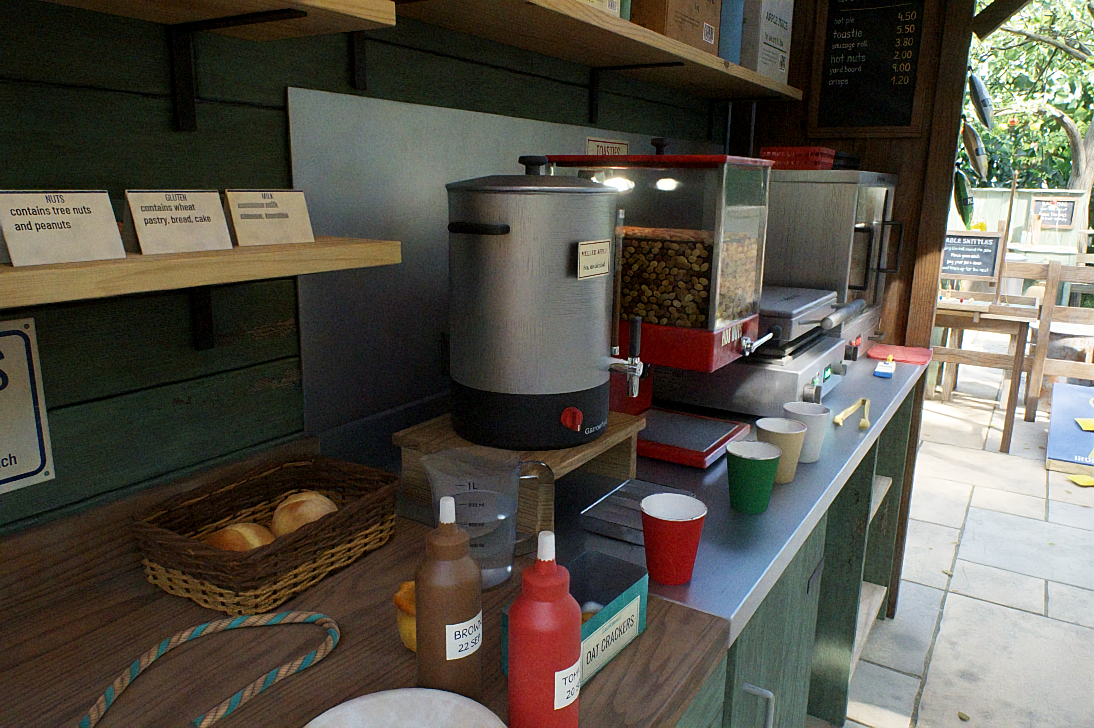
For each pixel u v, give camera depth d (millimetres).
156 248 776
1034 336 5019
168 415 1026
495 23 1313
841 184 1871
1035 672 2306
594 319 1104
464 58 1434
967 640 2462
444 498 692
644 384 1577
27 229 666
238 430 1122
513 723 649
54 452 910
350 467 1091
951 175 2248
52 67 853
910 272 2368
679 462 1345
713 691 908
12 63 820
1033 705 2158
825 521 1355
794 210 1940
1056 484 3789
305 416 1211
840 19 2333
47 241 678
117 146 923
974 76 2151
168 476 1040
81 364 923
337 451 1236
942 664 2337
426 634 696
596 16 1314
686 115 2308
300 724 702
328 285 1213
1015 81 20967
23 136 838
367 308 1291
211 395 1077
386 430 1326
